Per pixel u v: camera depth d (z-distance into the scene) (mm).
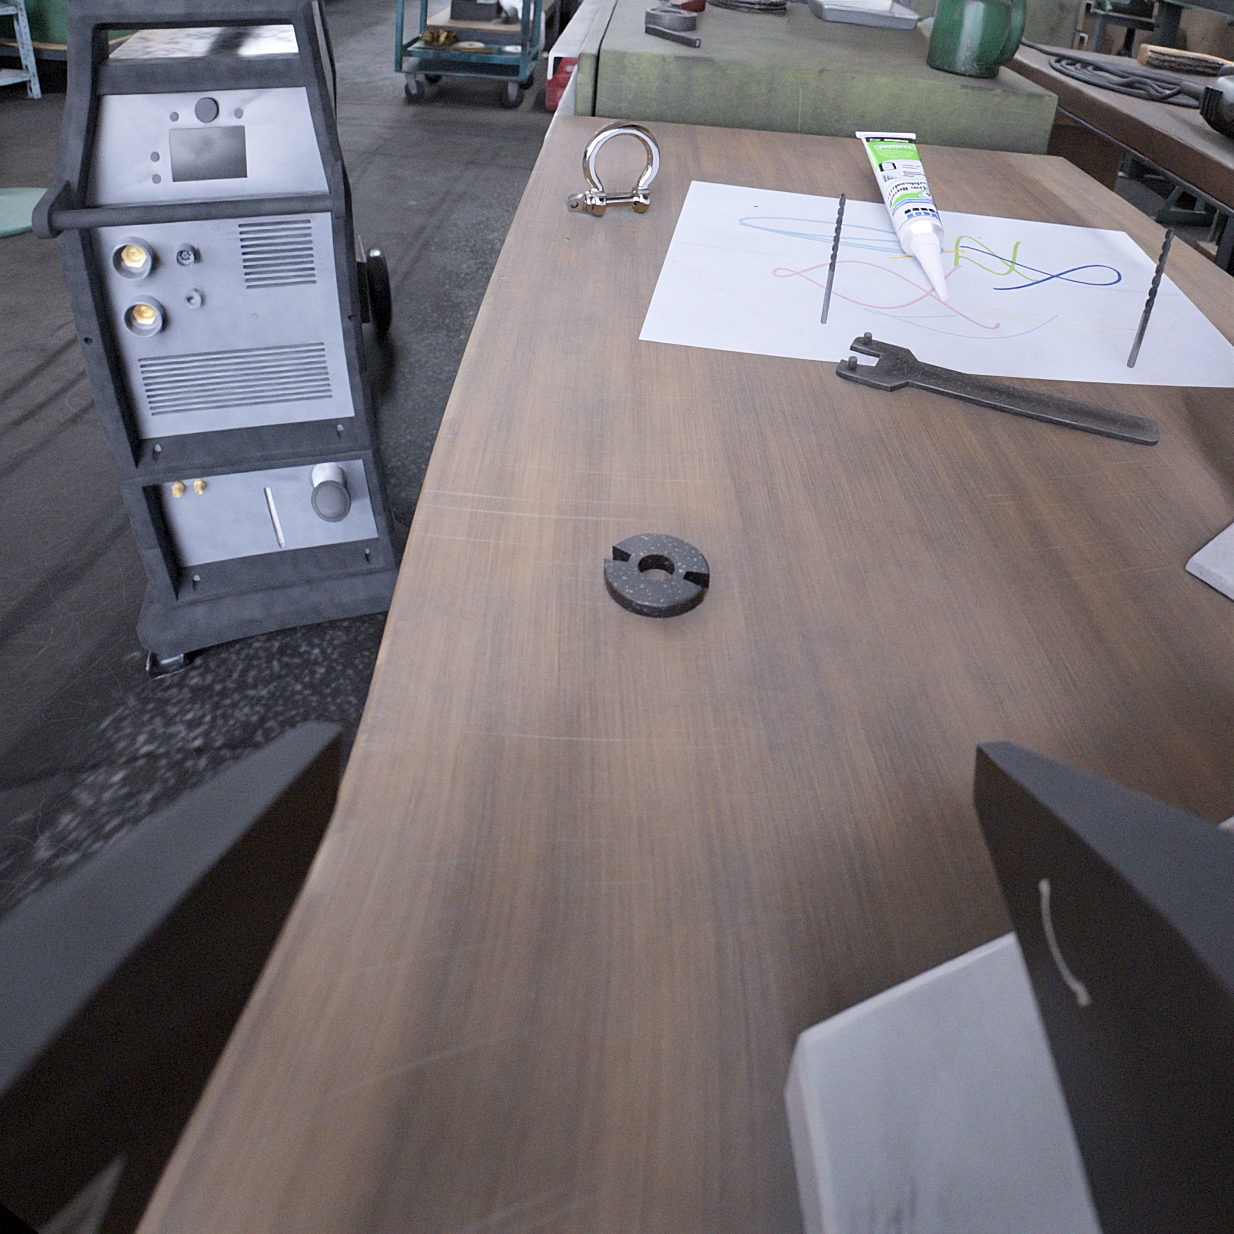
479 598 190
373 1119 94
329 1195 89
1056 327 411
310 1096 95
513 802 135
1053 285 462
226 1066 97
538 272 382
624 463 261
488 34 3974
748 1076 101
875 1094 92
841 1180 85
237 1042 98
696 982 110
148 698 742
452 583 192
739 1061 102
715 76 691
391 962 106
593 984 108
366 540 902
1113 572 240
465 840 125
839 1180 85
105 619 814
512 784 139
